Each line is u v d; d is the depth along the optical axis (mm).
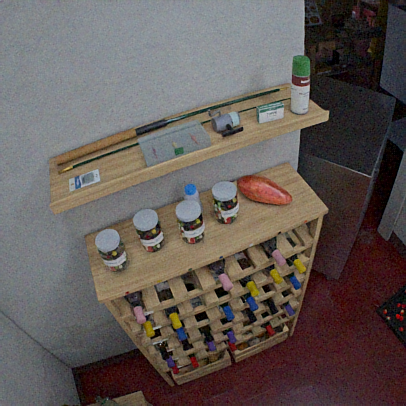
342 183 1618
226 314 1343
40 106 830
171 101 990
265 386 1770
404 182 1991
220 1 836
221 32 901
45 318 1407
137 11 774
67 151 954
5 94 761
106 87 881
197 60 934
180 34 862
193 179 1221
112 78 871
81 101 876
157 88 945
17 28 666
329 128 1766
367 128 1744
